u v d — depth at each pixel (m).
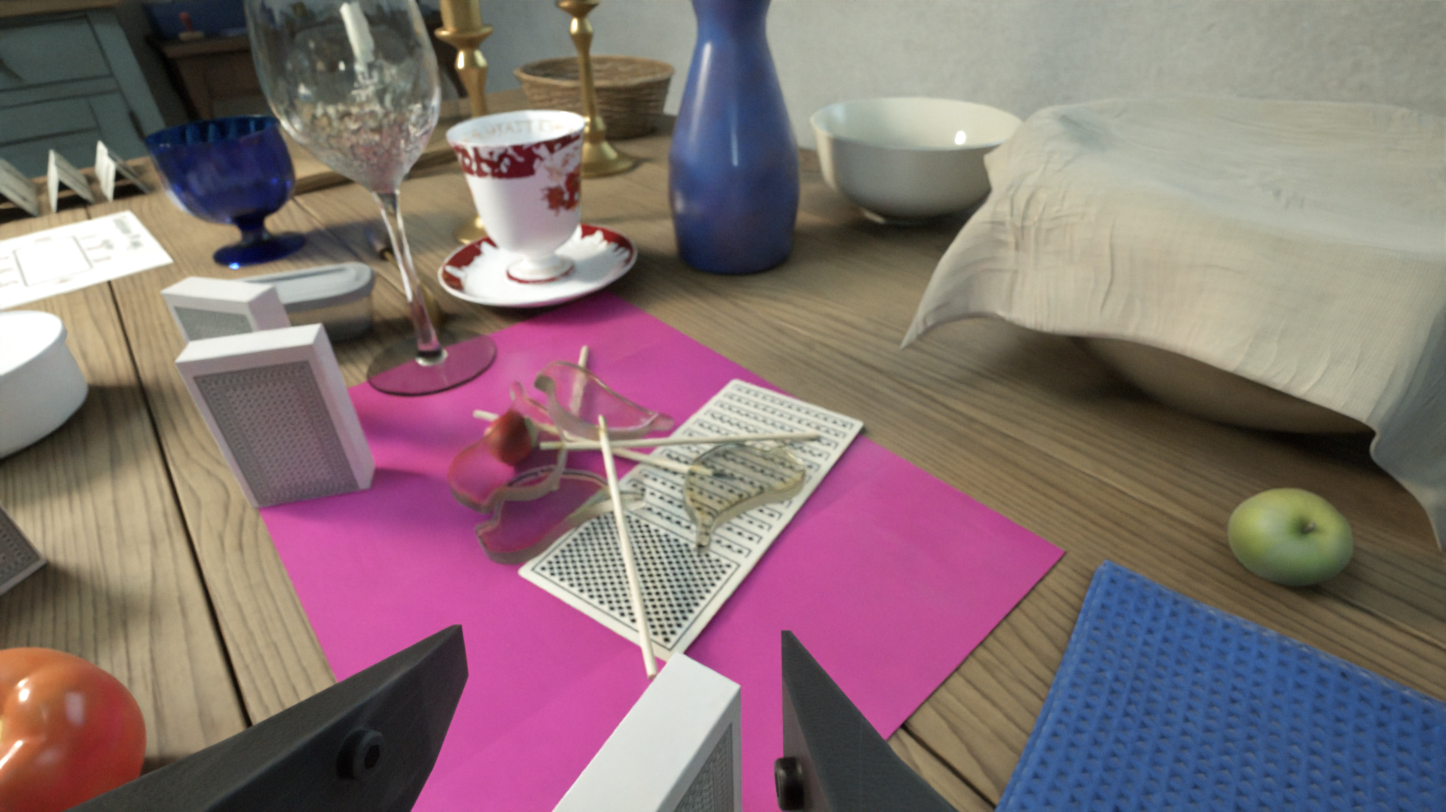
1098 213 0.324
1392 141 0.400
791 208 0.564
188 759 0.080
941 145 0.721
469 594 0.314
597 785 0.154
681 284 0.571
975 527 0.337
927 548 0.328
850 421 0.406
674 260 0.611
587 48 0.772
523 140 0.562
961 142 0.707
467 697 0.272
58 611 0.314
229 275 0.621
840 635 0.290
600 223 0.692
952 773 0.243
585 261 0.594
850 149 0.600
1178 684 0.261
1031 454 0.382
